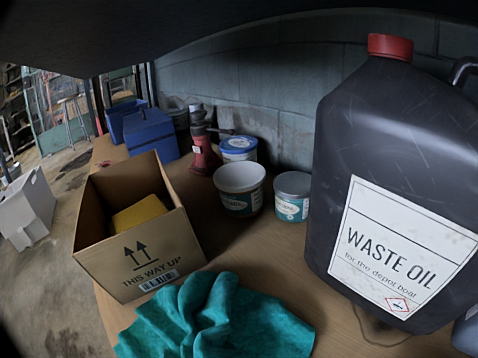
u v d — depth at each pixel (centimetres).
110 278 20.9
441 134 13.6
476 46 20.5
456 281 14.8
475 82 23.7
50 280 28.3
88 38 19.8
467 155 12.1
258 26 51.4
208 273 32.0
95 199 34.6
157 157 43.9
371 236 22.3
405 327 22.1
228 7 30.0
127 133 56.9
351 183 22.1
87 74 65.1
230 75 69.0
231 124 80.2
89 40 21.2
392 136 16.7
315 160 26.8
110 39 27.7
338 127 21.1
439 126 13.8
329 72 44.2
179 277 31.9
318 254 32.1
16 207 26.6
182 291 25.8
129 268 23.5
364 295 26.6
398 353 19.6
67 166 100.2
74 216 61.0
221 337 21.7
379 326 24.8
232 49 63.0
